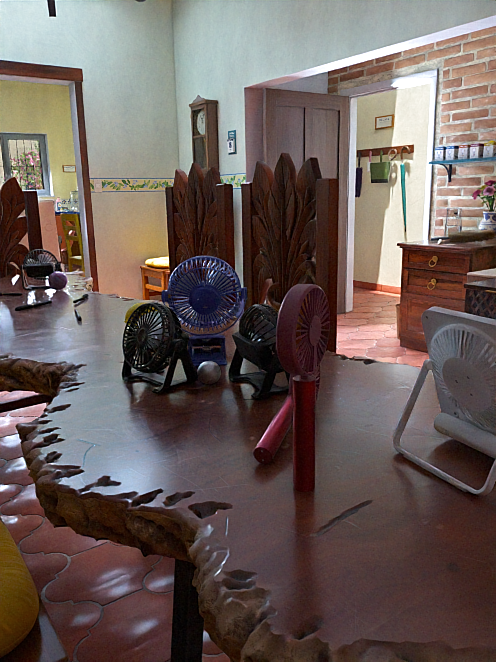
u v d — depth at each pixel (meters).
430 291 3.840
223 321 1.191
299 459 0.643
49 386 1.169
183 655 0.723
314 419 0.637
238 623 0.466
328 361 1.155
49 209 5.129
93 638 1.462
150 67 5.275
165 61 5.348
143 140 5.361
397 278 6.258
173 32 5.336
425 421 0.844
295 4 3.957
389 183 6.152
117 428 0.843
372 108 6.188
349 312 5.369
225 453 0.754
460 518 0.593
